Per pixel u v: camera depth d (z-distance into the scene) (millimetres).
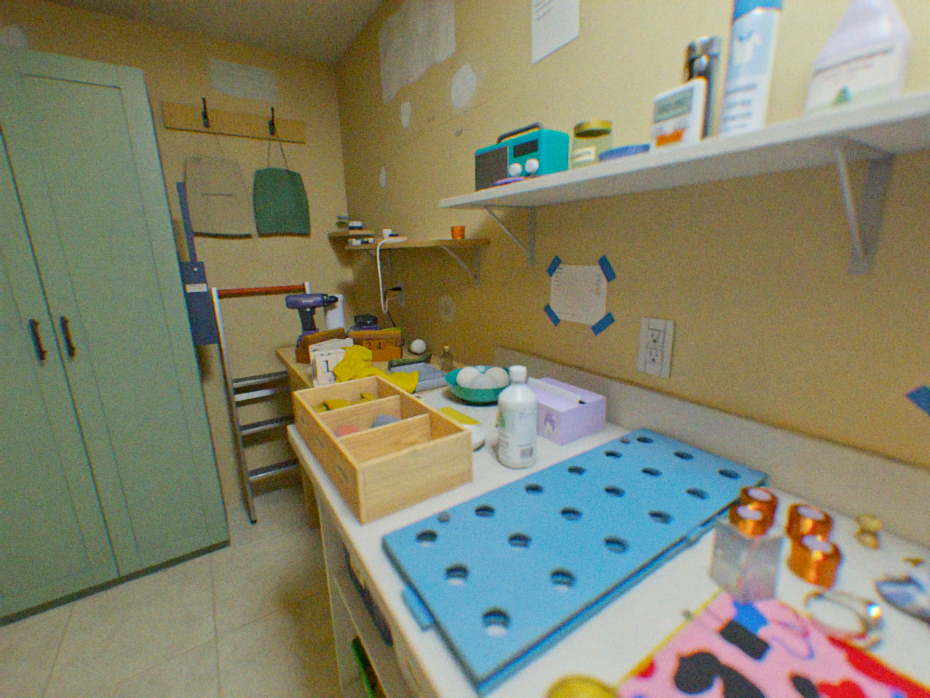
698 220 718
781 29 585
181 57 1742
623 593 469
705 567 503
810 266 597
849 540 542
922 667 380
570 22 873
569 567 476
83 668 1332
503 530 542
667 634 418
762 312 657
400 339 1556
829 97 462
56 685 1281
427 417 782
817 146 455
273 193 1969
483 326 1315
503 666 380
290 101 1992
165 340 1549
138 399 1537
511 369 721
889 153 502
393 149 1659
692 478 650
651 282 809
